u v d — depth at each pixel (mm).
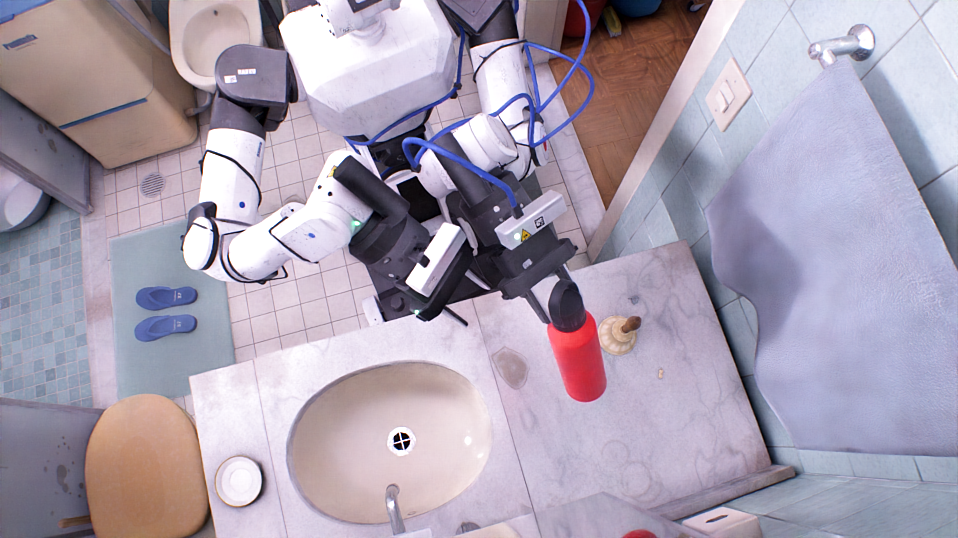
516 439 1043
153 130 2017
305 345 1096
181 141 2132
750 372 1066
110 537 1354
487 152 695
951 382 500
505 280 753
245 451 1038
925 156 544
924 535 498
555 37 2150
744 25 788
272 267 747
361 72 840
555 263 740
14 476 1360
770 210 733
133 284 2008
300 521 1001
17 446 1405
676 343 1092
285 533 995
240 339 1952
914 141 553
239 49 801
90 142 1955
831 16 616
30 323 1965
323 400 1128
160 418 1444
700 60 935
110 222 2088
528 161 921
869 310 601
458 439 1192
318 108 881
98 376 1902
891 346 570
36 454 1471
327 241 643
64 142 2005
